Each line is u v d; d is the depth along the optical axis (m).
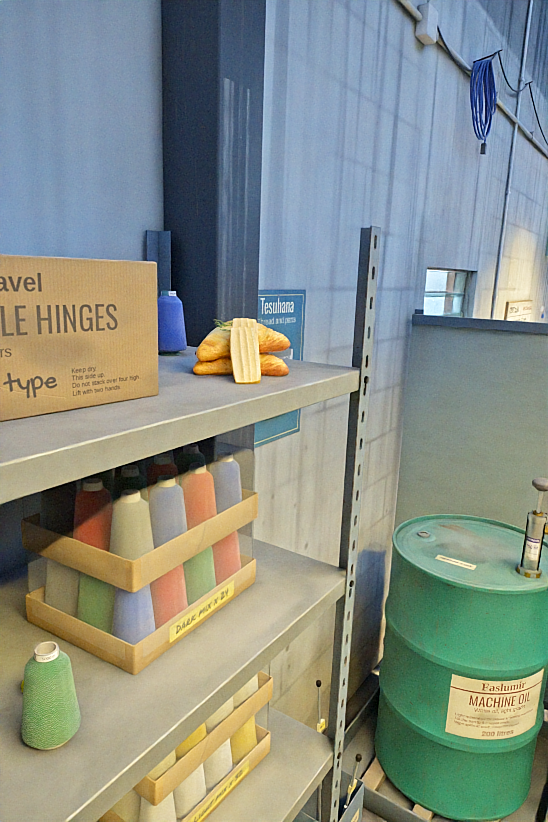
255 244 1.258
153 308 0.684
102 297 0.629
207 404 0.677
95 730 0.684
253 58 1.156
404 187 2.214
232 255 1.199
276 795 1.041
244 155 1.180
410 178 2.247
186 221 1.188
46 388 0.598
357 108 1.825
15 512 1.044
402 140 2.133
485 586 1.809
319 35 1.591
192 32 1.100
